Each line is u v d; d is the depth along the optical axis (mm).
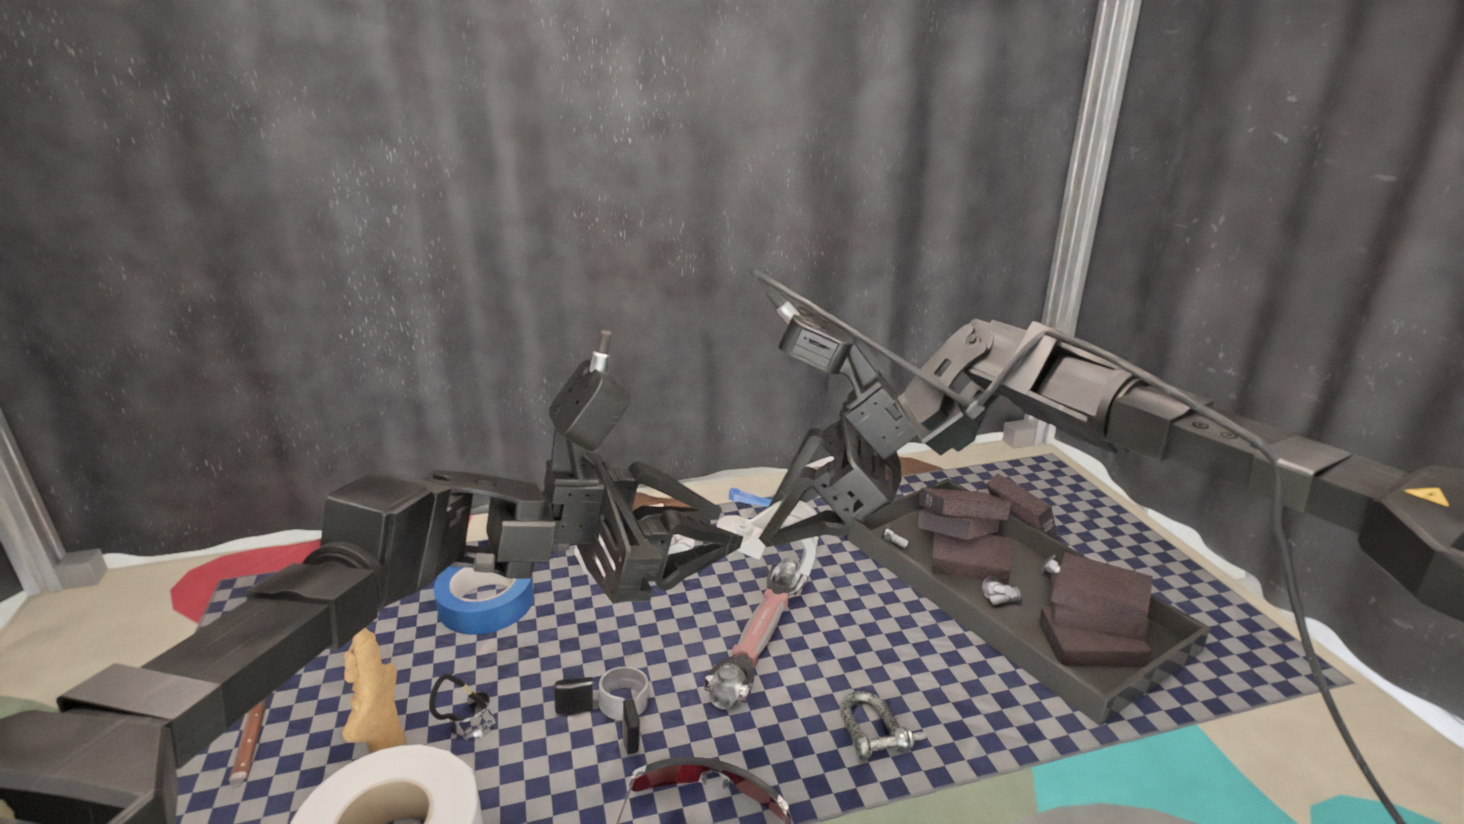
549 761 805
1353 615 939
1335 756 809
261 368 1058
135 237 957
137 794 242
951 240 1249
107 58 878
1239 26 978
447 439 1164
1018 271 1313
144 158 927
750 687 861
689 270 1152
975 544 1086
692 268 1152
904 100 1122
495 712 862
